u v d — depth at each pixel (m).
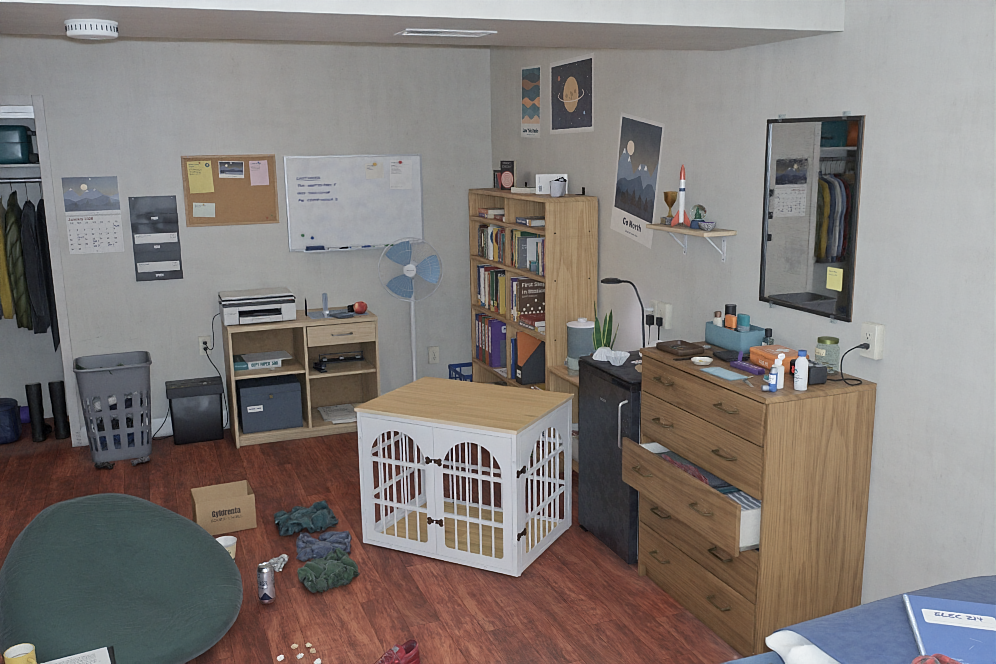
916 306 2.908
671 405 3.465
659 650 3.282
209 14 2.473
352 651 3.306
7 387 6.097
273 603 3.660
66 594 3.125
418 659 3.205
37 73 5.176
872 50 2.984
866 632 1.979
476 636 3.393
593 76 4.780
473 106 6.135
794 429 2.982
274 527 4.385
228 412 5.903
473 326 5.978
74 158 5.324
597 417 3.998
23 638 3.013
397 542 4.095
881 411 3.088
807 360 3.132
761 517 3.015
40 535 3.278
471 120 6.148
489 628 3.447
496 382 6.045
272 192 5.754
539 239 5.231
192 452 5.474
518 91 5.719
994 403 2.669
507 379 5.470
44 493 4.860
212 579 3.387
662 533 3.614
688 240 4.088
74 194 5.358
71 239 5.394
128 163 5.433
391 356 6.254
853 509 3.143
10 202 5.555
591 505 4.133
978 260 2.677
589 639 3.361
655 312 4.341
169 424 5.790
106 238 5.462
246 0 2.400
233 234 5.727
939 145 2.770
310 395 6.078
